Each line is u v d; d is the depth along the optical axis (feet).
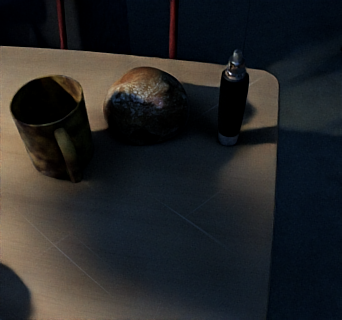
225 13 6.019
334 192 3.943
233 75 1.317
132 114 1.490
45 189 1.461
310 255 3.524
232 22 5.857
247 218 1.370
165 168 1.512
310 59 5.292
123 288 1.223
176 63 1.898
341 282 3.342
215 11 6.057
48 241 1.327
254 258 1.276
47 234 1.344
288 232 3.681
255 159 1.530
